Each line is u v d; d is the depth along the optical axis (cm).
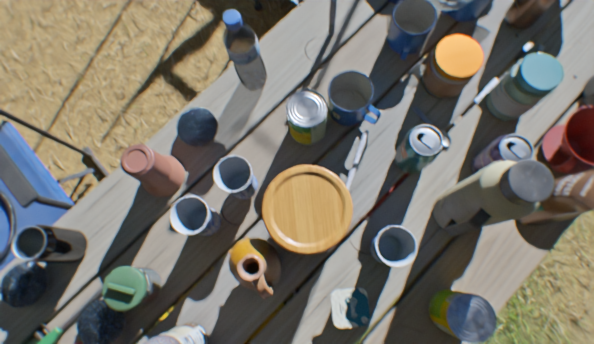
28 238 66.8
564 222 71.9
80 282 72.5
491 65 80.5
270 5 173.1
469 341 58.2
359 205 74.2
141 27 172.9
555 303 137.5
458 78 70.3
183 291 71.6
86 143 160.0
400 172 75.5
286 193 58.5
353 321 64.2
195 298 71.0
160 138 79.2
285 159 77.0
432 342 67.6
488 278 69.9
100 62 169.0
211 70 164.1
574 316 136.2
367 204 74.1
